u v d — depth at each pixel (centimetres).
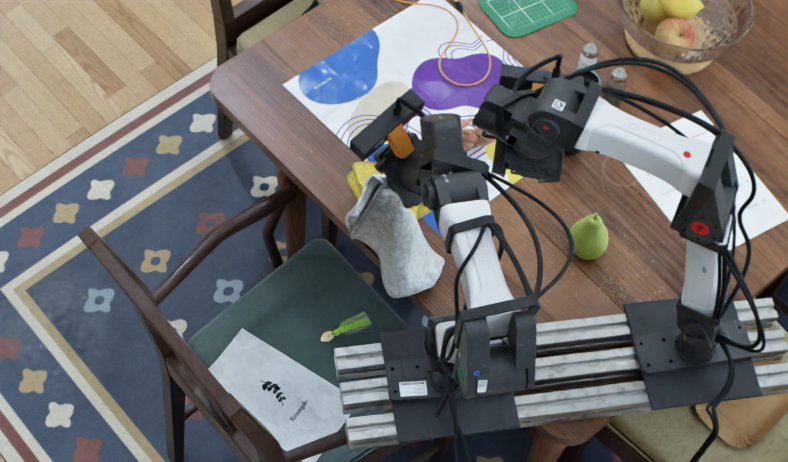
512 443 268.8
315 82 213.2
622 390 185.7
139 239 288.5
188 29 315.2
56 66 310.4
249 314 227.9
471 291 145.7
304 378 222.7
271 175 295.8
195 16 317.1
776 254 200.5
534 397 185.1
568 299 196.4
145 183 294.8
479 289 145.5
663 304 191.0
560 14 220.3
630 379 191.0
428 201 155.7
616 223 202.3
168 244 288.0
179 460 265.0
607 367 187.2
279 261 233.3
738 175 206.6
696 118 147.7
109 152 298.5
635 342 187.2
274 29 255.4
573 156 207.6
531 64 215.6
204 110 303.7
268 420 219.5
